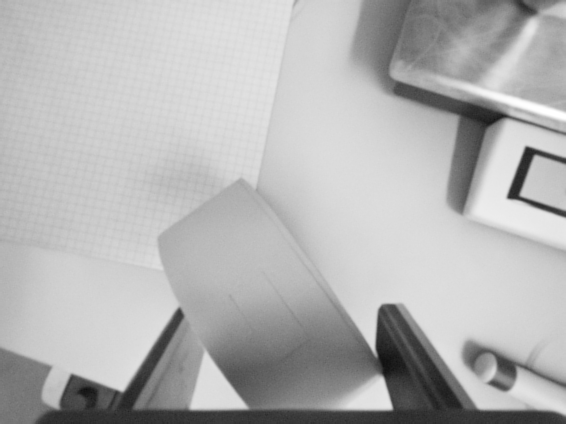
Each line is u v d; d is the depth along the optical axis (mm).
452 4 181
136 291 202
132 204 208
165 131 214
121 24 222
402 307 122
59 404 881
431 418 61
